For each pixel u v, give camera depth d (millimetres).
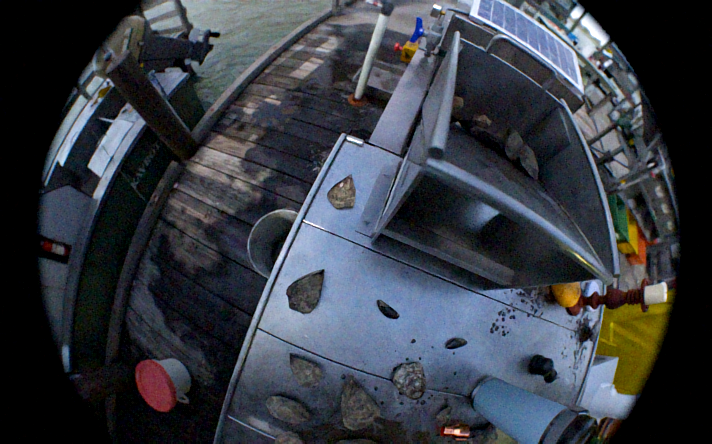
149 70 1099
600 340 1050
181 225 1240
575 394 346
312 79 1607
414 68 519
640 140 903
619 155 2224
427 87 505
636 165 1023
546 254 254
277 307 352
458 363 356
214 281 1191
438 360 355
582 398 451
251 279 1220
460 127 395
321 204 399
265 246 1103
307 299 325
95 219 764
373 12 2068
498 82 295
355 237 391
